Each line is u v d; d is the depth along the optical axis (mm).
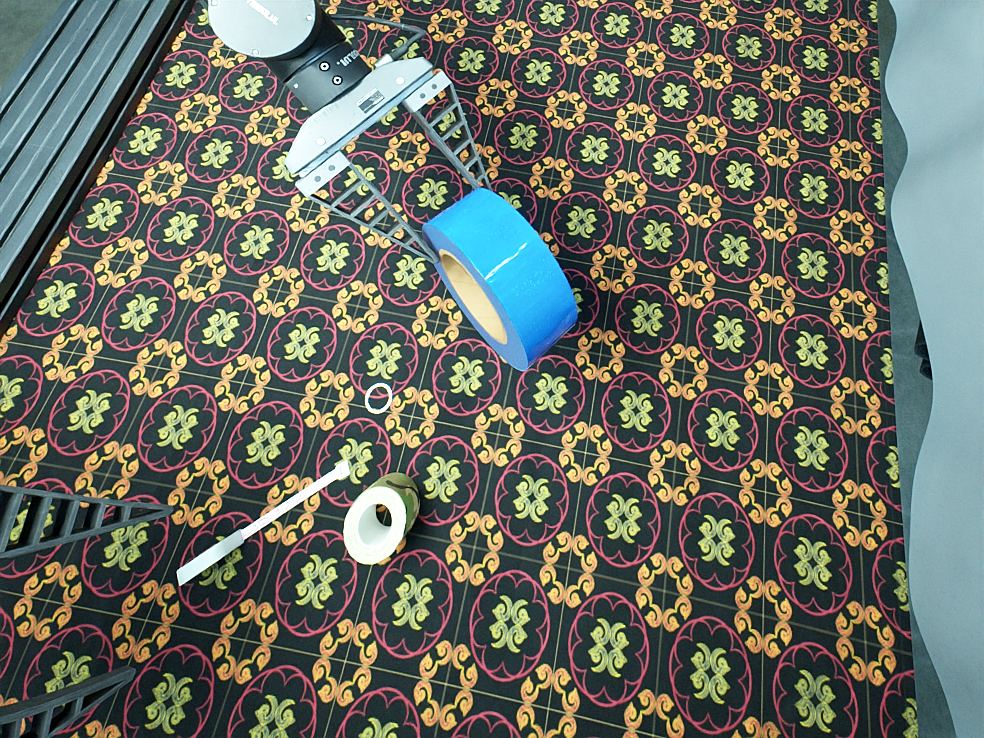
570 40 749
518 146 688
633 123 704
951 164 576
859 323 615
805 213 662
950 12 624
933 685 1136
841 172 684
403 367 587
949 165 578
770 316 615
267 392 575
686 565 527
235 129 688
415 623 507
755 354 600
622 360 594
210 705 485
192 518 534
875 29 768
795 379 591
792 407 580
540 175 674
